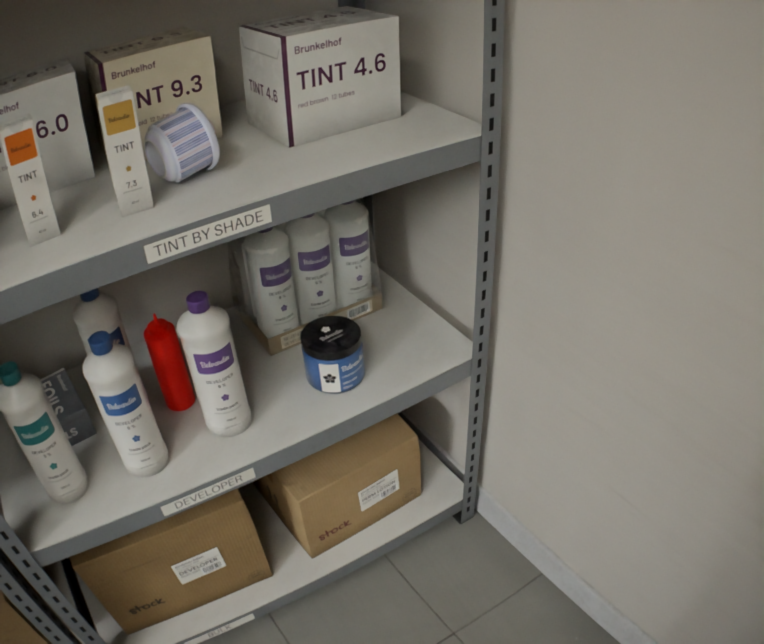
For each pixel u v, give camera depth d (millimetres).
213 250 1244
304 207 812
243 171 842
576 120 860
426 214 1263
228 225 756
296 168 844
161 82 856
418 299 1322
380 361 1159
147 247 702
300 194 800
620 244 866
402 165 877
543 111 907
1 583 733
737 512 798
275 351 1173
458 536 1407
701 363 798
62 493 828
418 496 1392
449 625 1199
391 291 1348
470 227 1155
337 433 1036
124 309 1172
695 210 738
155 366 990
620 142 807
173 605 1071
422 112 1027
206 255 1239
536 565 1314
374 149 894
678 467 885
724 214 702
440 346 1193
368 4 1189
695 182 725
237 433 995
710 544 859
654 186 782
